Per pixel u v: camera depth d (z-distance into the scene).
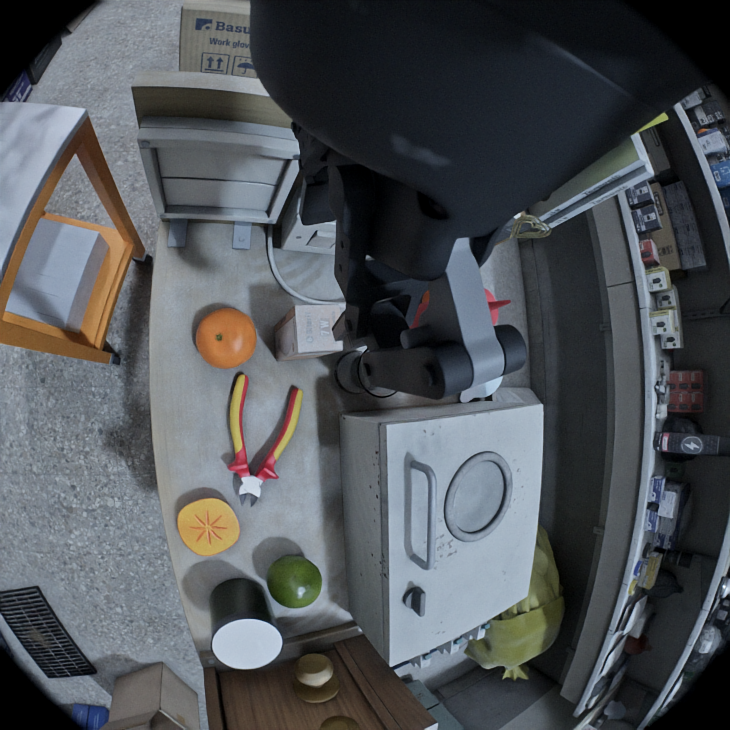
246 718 0.246
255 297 0.394
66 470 0.805
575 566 1.363
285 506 0.399
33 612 0.637
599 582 0.937
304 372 0.418
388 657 0.314
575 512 1.417
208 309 0.368
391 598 0.314
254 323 0.392
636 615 0.779
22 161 0.260
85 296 0.672
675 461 0.841
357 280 0.096
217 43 0.223
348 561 0.420
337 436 0.433
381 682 0.314
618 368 0.961
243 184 0.273
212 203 0.298
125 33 0.804
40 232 0.555
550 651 1.374
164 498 0.335
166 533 0.332
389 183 0.065
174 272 0.350
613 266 0.950
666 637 0.796
